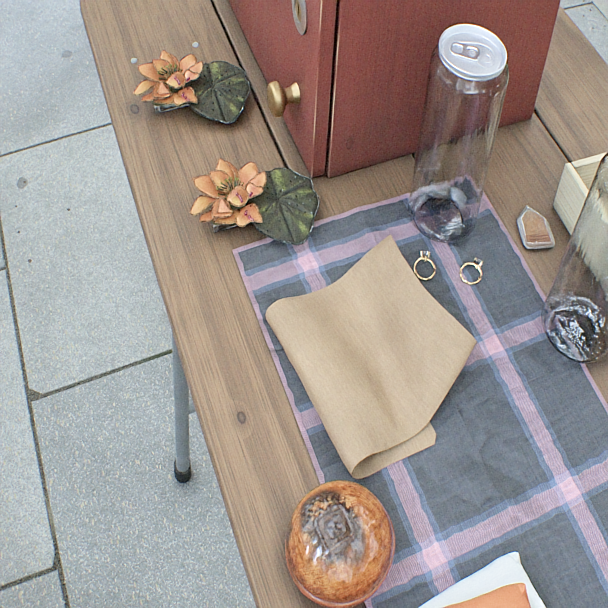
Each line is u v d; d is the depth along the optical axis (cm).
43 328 163.9
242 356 66.2
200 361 65.7
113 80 84.0
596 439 63.5
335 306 68.7
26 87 204.1
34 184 185.6
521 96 81.4
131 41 87.7
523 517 59.5
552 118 84.6
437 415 64.0
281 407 63.8
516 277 72.2
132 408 155.1
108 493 145.2
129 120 80.8
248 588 137.2
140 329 165.2
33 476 146.0
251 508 59.0
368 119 74.8
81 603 133.8
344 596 52.8
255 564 56.7
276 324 65.8
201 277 70.4
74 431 151.6
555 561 57.7
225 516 144.2
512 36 75.5
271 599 55.4
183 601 135.3
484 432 63.4
